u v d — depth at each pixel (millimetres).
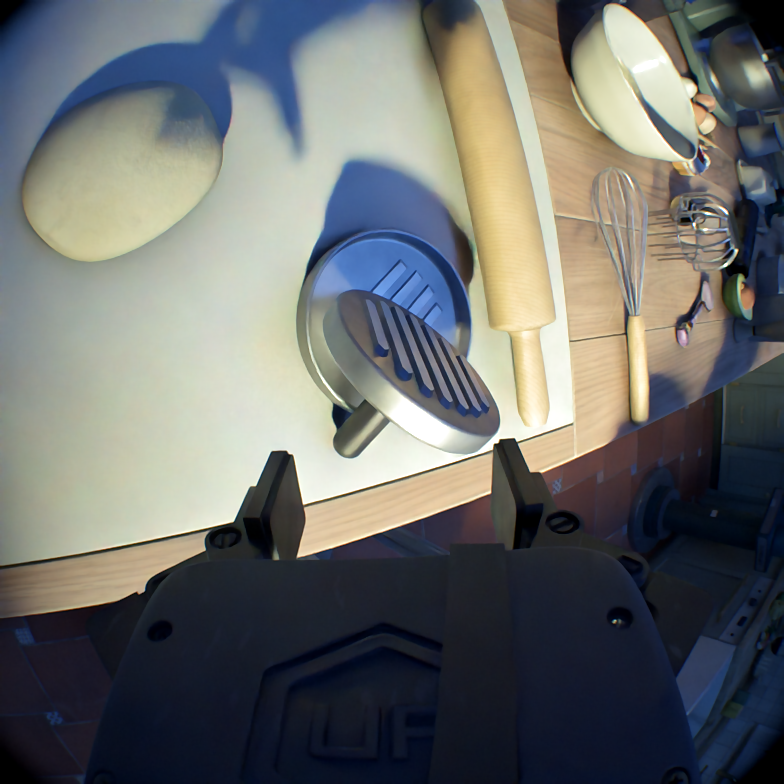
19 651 852
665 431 2303
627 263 473
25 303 206
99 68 206
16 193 194
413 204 328
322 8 278
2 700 792
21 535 207
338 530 313
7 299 199
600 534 2025
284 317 287
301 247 289
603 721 50
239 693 60
